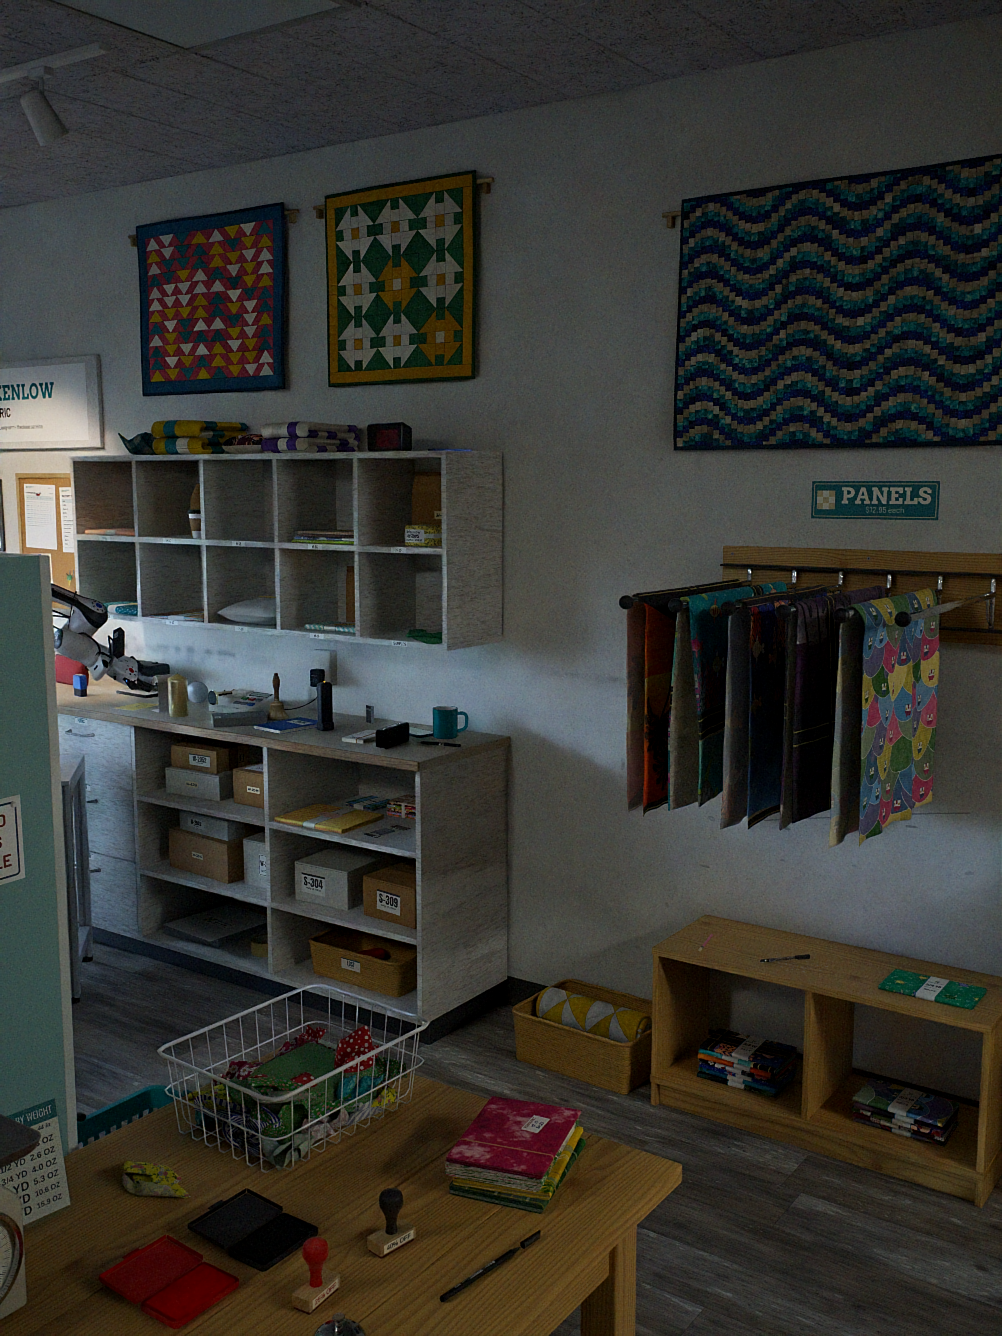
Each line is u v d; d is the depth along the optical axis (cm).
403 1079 212.8
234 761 457.6
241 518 459.5
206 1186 181.0
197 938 458.2
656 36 326.1
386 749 397.5
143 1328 151.1
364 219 424.1
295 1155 186.6
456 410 415.6
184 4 301.8
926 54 321.5
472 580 399.3
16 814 180.3
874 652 284.7
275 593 470.1
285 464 426.5
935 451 331.2
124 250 495.8
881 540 341.9
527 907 423.0
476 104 383.5
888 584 337.0
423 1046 400.4
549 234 388.4
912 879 348.0
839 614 272.7
